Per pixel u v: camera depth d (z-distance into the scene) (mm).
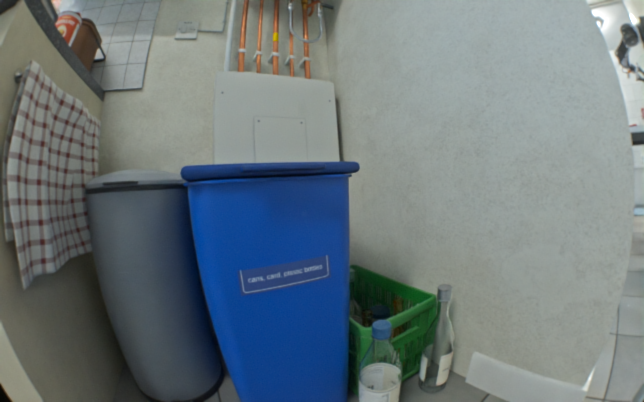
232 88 719
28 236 179
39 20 147
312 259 380
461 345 485
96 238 353
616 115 192
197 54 746
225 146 710
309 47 966
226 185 319
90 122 425
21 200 164
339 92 944
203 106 765
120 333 353
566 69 262
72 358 229
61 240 286
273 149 779
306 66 887
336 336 403
